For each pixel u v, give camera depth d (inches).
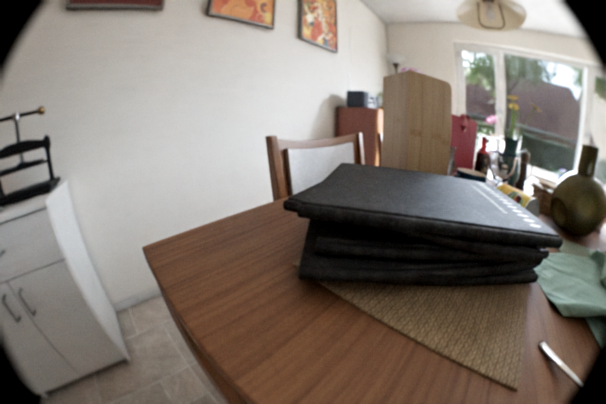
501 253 5.99
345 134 80.06
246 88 51.01
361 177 12.33
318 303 7.66
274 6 45.29
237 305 7.39
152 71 32.28
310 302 7.71
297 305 7.56
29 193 13.74
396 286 8.18
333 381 4.63
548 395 2.02
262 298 7.84
